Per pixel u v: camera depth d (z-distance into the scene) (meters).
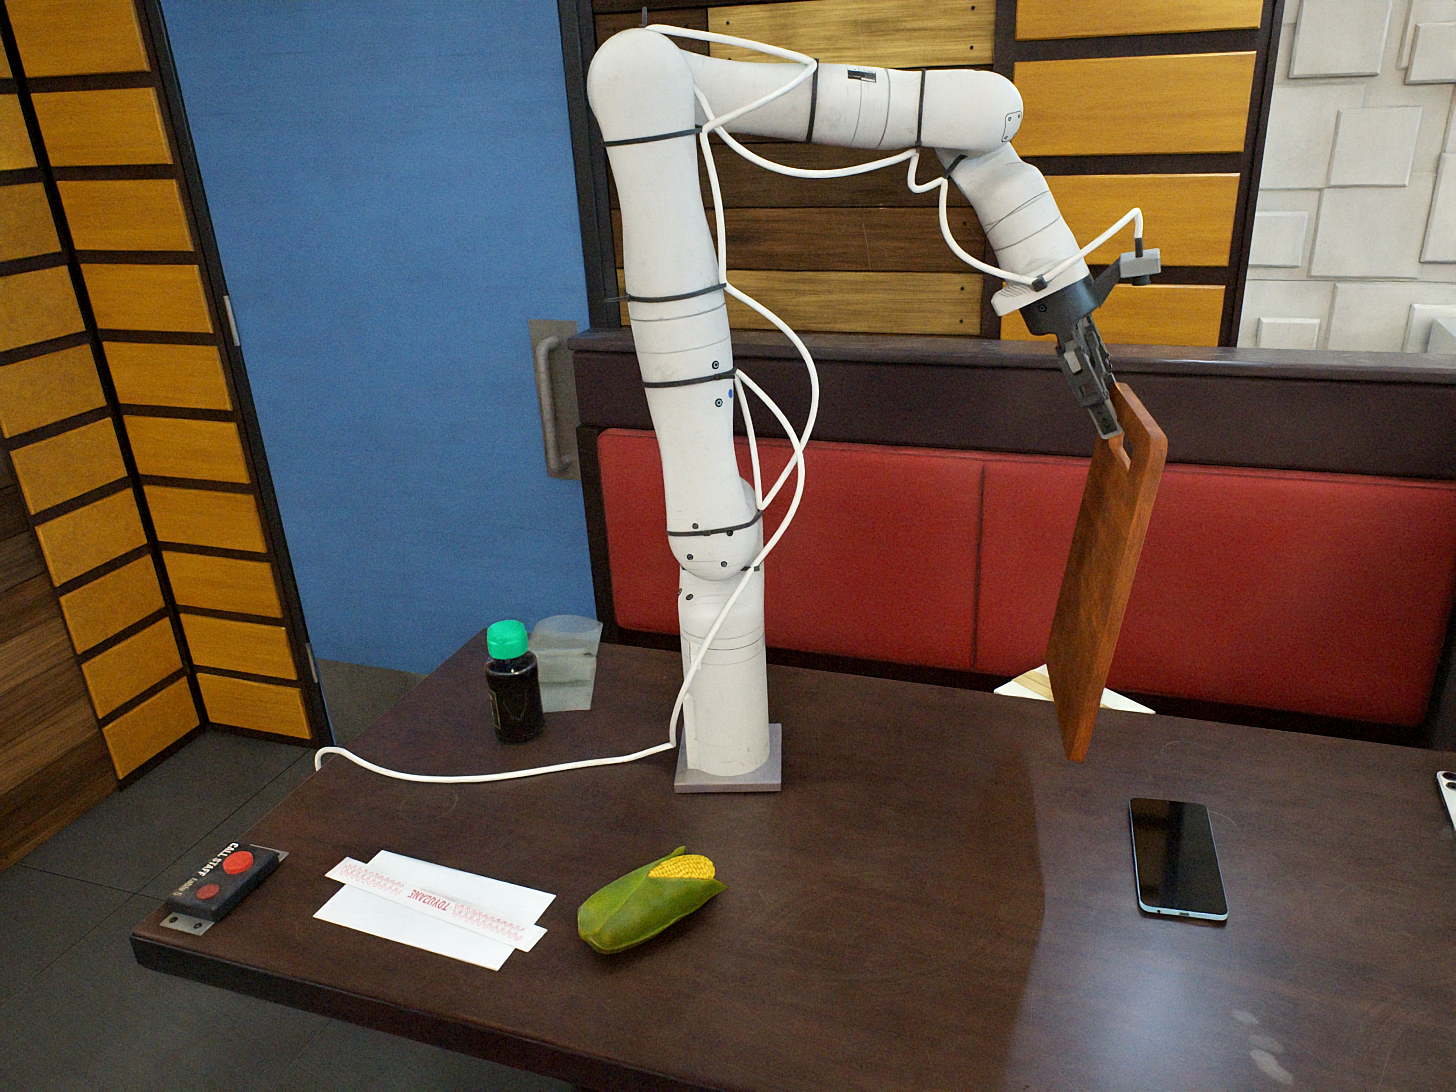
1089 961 0.943
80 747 2.396
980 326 1.733
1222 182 1.529
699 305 0.982
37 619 2.273
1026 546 1.670
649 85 0.901
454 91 1.856
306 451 2.276
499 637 1.229
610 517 1.902
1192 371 1.526
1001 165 1.035
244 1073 1.762
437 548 2.267
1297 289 1.874
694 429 1.023
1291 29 1.730
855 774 1.208
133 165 2.121
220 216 2.111
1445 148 1.722
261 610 2.485
